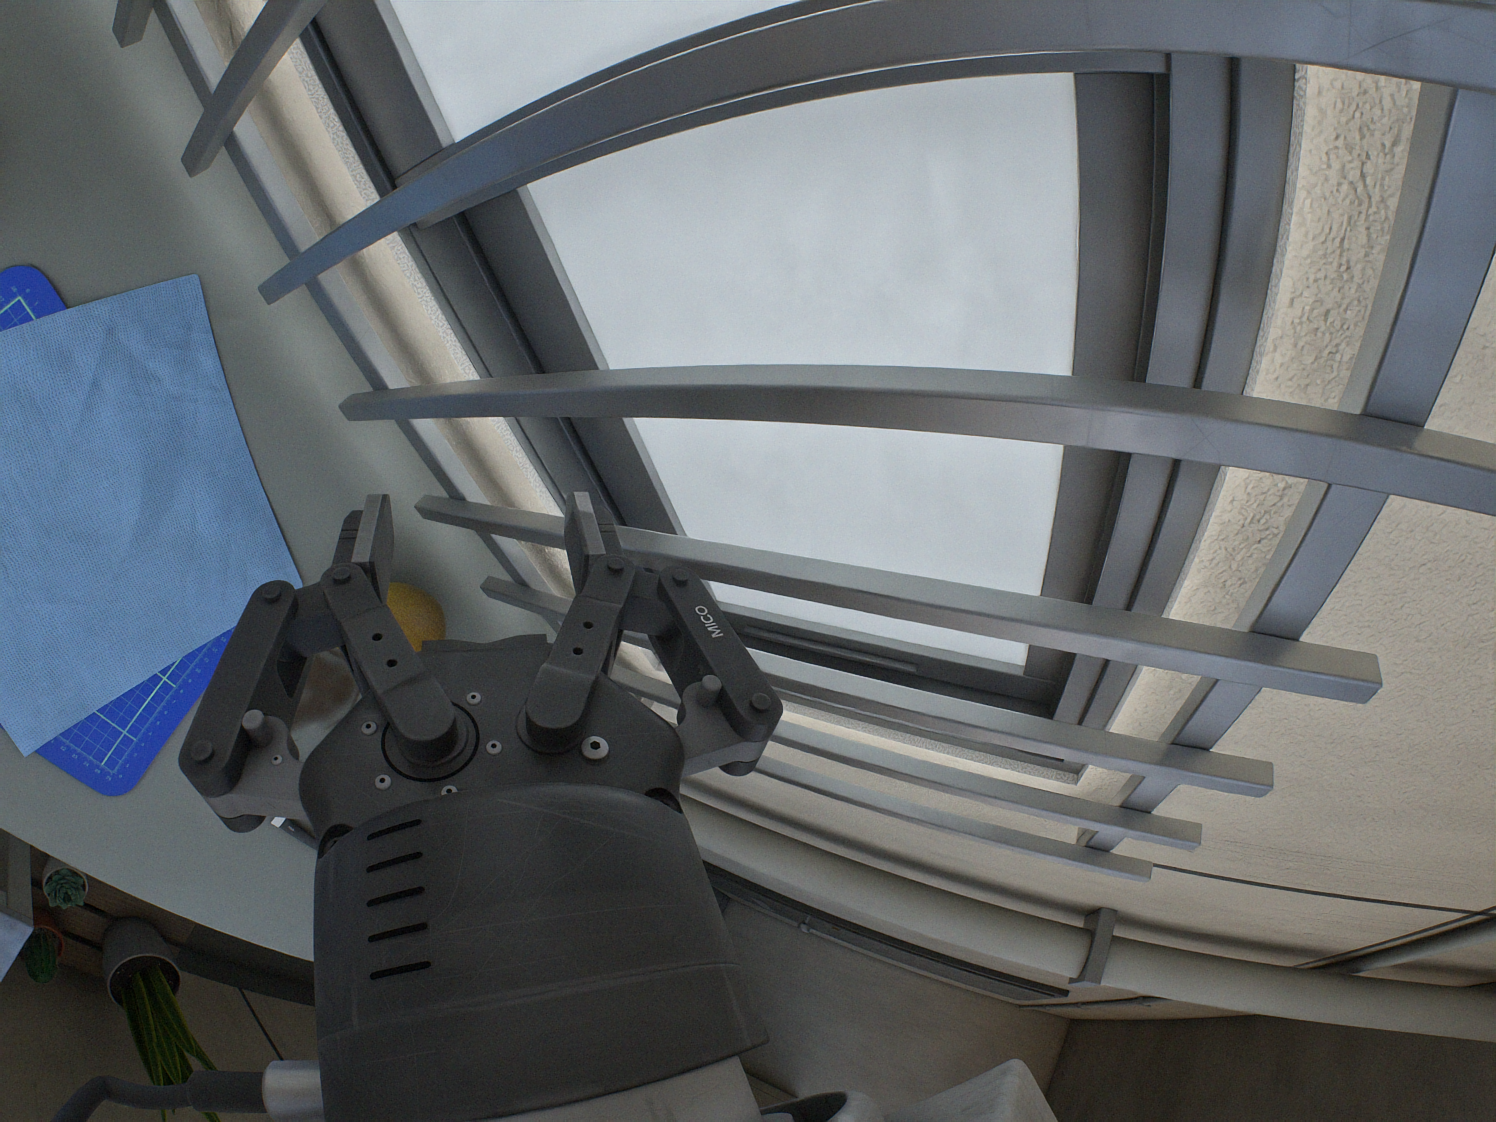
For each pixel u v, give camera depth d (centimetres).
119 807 25.7
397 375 34.5
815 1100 7.9
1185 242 14.6
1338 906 35.8
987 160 20.1
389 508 16.9
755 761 14.3
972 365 28.0
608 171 28.4
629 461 46.8
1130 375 22.9
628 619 16.8
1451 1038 32.3
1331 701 21.7
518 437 42.3
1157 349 17.9
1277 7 5.0
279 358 33.9
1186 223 14.2
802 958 336.9
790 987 324.8
